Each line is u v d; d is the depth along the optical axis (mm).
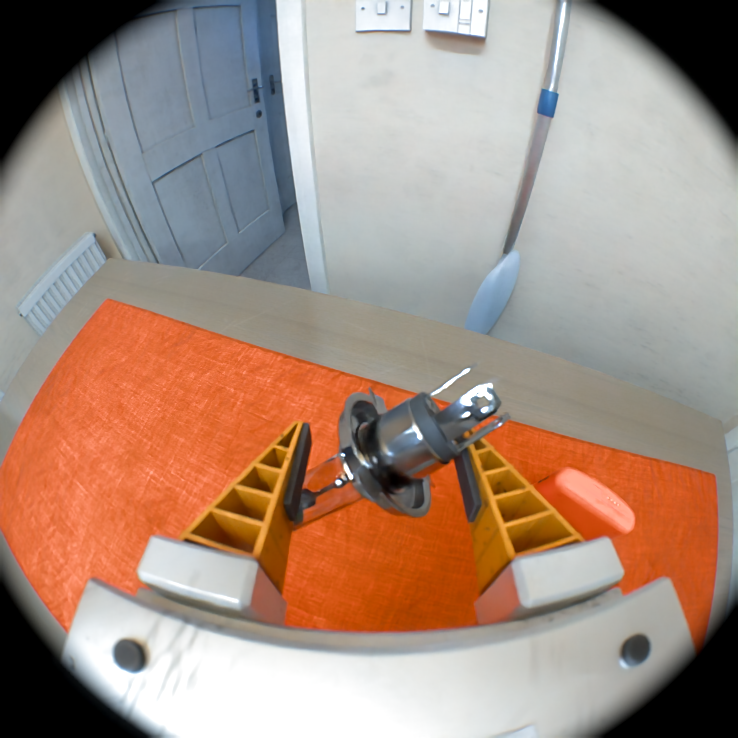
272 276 1682
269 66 1225
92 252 806
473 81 308
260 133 1310
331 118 427
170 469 336
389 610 259
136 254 1014
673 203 297
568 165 356
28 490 274
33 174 441
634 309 489
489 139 379
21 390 386
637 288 453
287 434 94
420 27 254
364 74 345
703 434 354
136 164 779
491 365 435
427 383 417
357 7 236
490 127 362
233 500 71
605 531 195
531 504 71
